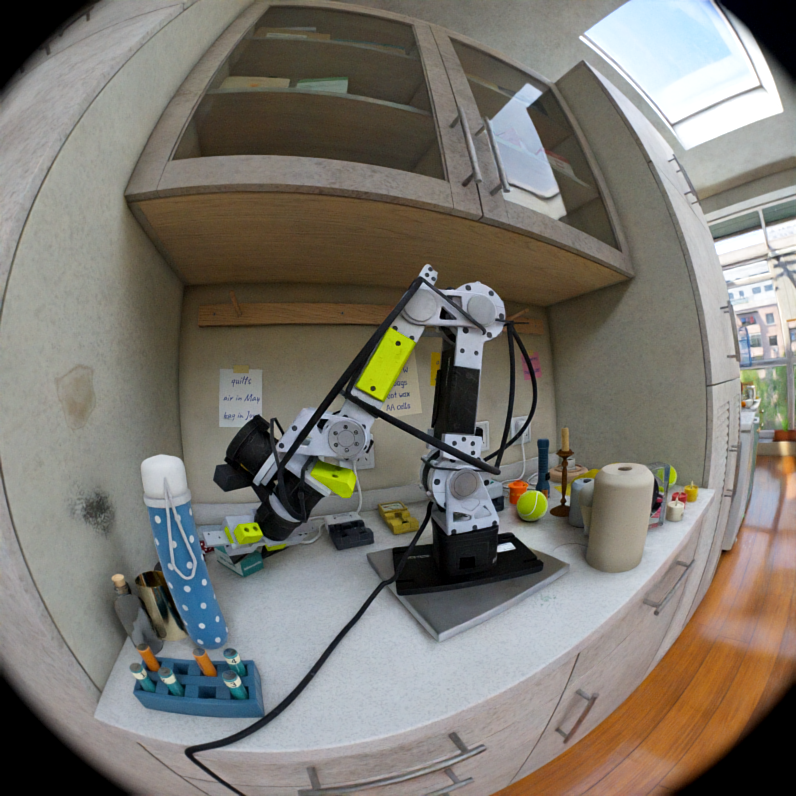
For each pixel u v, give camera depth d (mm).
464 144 446
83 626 104
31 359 126
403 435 760
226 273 567
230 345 621
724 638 392
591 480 494
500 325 402
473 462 247
